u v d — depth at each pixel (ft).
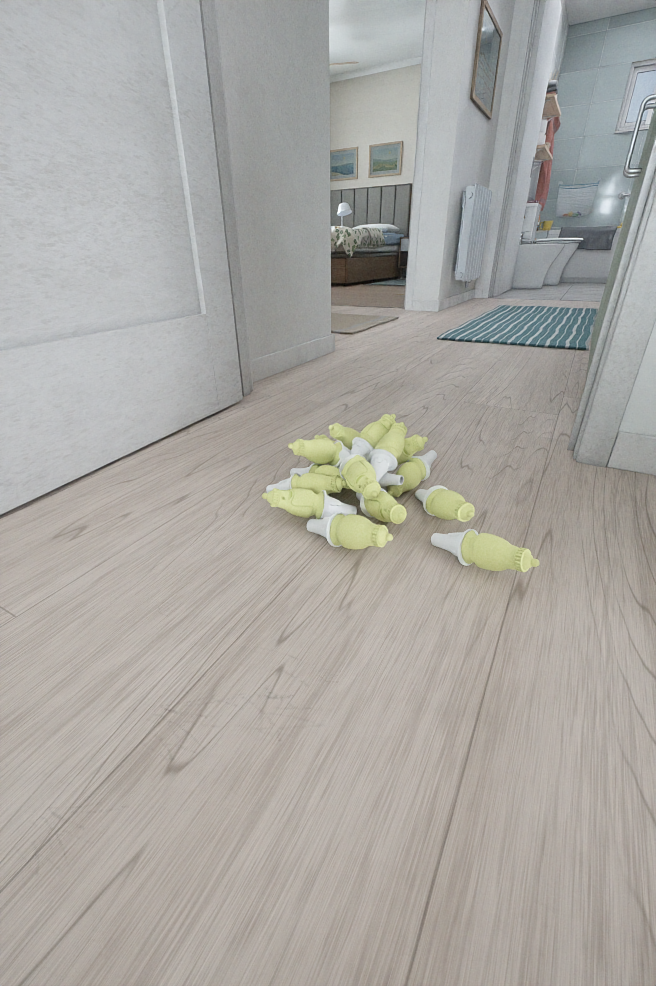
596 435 2.597
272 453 2.908
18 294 2.123
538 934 0.849
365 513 2.168
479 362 5.177
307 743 1.185
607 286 4.079
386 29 15.588
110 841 0.993
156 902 0.899
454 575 1.790
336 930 0.858
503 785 1.085
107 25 2.251
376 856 0.962
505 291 13.511
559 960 0.817
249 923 0.868
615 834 0.991
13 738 1.209
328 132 4.709
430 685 1.338
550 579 1.759
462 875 0.930
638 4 14.247
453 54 7.617
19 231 2.073
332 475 2.287
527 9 9.319
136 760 1.152
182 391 3.200
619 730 1.205
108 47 2.277
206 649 1.472
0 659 1.448
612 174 16.625
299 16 3.941
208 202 3.062
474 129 8.984
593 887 0.910
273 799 1.065
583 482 2.485
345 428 2.520
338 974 0.805
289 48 3.924
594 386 2.531
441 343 6.272
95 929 0.864
